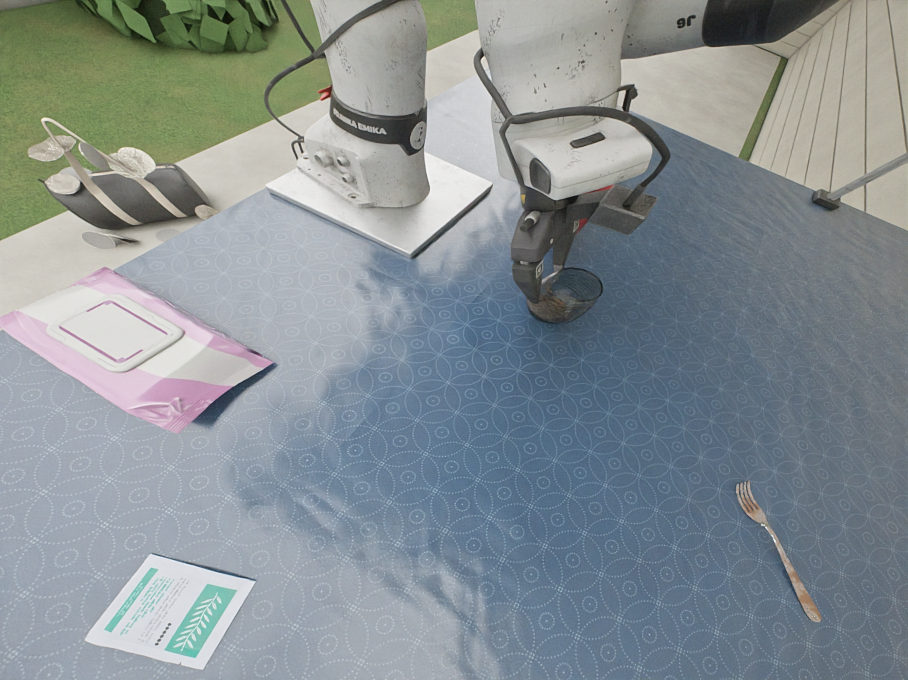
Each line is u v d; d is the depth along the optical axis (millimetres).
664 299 489
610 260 507
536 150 188
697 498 360
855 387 476
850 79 1967
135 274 365
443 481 324
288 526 286
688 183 644
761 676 296
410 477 320
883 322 554
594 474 353
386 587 278
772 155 2181
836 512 381
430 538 300
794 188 708
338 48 276
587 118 181
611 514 337
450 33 2609
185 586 254
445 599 282
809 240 627
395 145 369
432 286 427
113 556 258
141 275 366
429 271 437
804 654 310
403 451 330
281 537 281
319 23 270
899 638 331
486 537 308
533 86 169
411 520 304
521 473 340
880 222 705
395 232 439
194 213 1380
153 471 287
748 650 303
